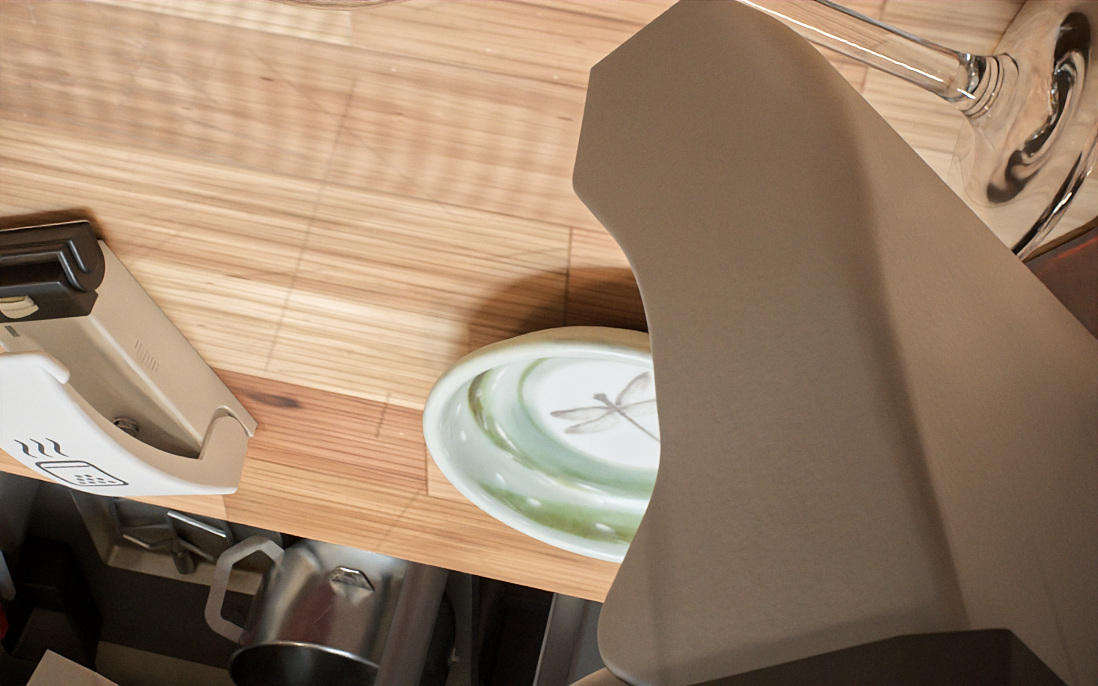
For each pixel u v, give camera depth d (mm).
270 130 399
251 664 1963
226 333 471
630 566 114
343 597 1839
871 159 128
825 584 101
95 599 2299
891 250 119
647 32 170
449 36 361
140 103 403
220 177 418
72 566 2193
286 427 503
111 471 464
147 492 486
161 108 403
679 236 133
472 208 404
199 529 2056
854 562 101
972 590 97
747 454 112
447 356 454
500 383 439
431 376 464
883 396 107
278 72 383
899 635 94
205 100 397
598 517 469
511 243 411
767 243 123
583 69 360
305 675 2015
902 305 115
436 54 367
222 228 434
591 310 424
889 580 98
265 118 396
